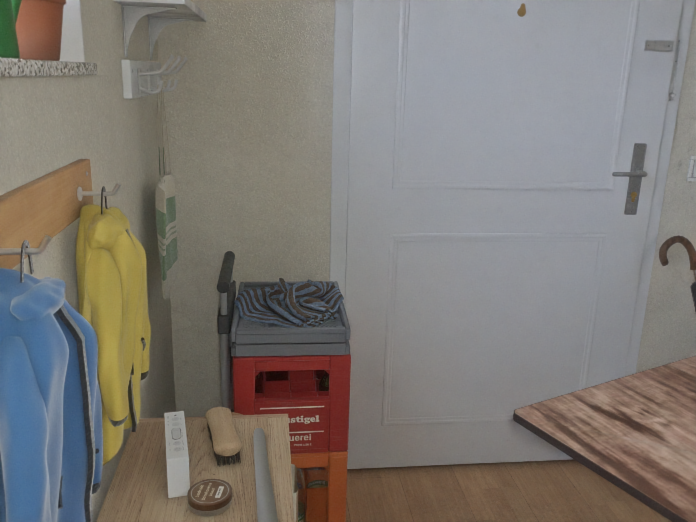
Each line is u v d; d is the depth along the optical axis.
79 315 0.736
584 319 2.217
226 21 1.855
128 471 1.248
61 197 0.926
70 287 1.026
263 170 1.980
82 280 0.987
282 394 1.797
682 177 2.145
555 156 2.050
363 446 2.251
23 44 0.960
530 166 2.049
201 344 2.108
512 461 2.338
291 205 2.019
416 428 2.256
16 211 0.761
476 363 2.215
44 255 0.909
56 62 0.897
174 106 1.900
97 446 0.869
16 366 0.634
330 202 2.031
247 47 1.880
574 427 1.154
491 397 2.257
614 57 1.987
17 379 0.628
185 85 1.888
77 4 1.083
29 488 0.628
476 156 2.020
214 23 1.852
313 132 1.967
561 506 2.117
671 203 2.165
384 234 2.054
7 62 0.728
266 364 1.672
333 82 1.928
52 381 0.656
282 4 1.860
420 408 2.237
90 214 1.008
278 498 1.182
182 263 2.028
